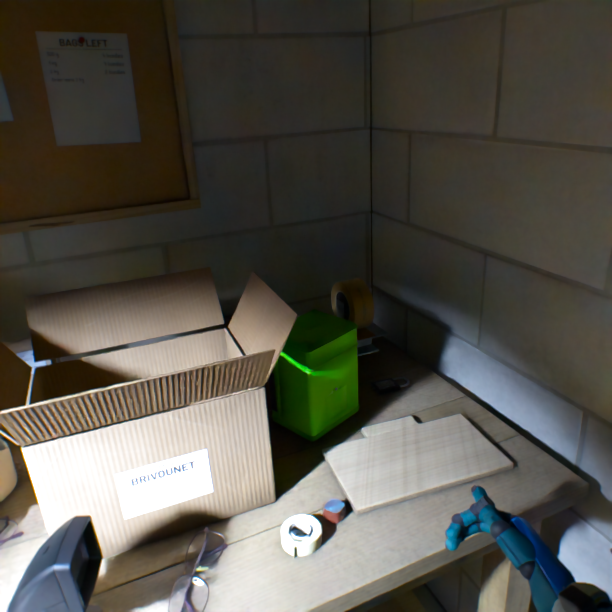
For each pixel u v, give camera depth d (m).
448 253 1.067
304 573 0.678
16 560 0.720
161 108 1.029
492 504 0.610
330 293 1.345
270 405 1.040
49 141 0.970
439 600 1.403
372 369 1.150
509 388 0.982
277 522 0.759
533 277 0.874
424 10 0.984
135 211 1.065
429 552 0.698
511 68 0.827
